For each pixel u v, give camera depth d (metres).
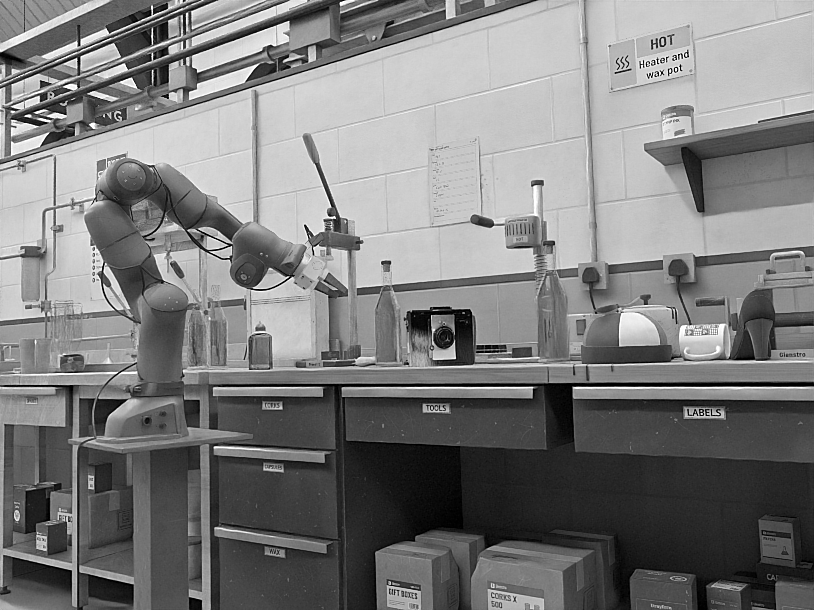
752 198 2.108
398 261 2.765
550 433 1.715
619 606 2.113
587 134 2.361
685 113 2.117
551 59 2.465
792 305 2.040
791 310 2.041
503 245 2.531
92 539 2.873
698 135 1.986
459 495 2.534
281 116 3.125
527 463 2.447
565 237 2.410
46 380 2.731
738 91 2.141
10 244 4.241
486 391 1.734
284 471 2.108
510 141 2.534
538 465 2.425
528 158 2.494
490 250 2.557
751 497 2.075
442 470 2.451
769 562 1.902
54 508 2.992
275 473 2.127
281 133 3.121
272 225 3.125
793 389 1.385
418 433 1.869
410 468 2.292
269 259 2.008
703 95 2.194
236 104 3.278
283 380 2.093
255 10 3.254
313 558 2.036
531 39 2.508
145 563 1.833
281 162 3.113
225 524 2.235
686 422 1.518
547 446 1.686
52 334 3.972
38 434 3.862
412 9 2.931
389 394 1.884
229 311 3.243
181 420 1.882
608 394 1.576
